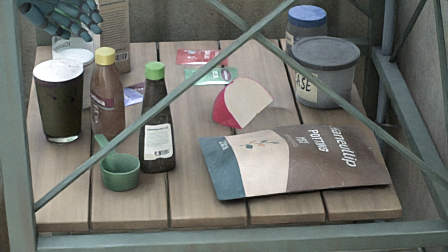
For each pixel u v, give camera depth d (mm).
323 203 1826
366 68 2401
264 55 2255
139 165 1824
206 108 2065
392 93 2173
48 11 1886
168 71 2192
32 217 1690
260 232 1762
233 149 1869
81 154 1922
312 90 2046
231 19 1583
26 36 2357
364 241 1761
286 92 2120
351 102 2088
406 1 2310
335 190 1829
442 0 2031
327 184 1812
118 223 1756
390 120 2507
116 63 2167
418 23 2218
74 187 1833
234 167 1829
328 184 1812
